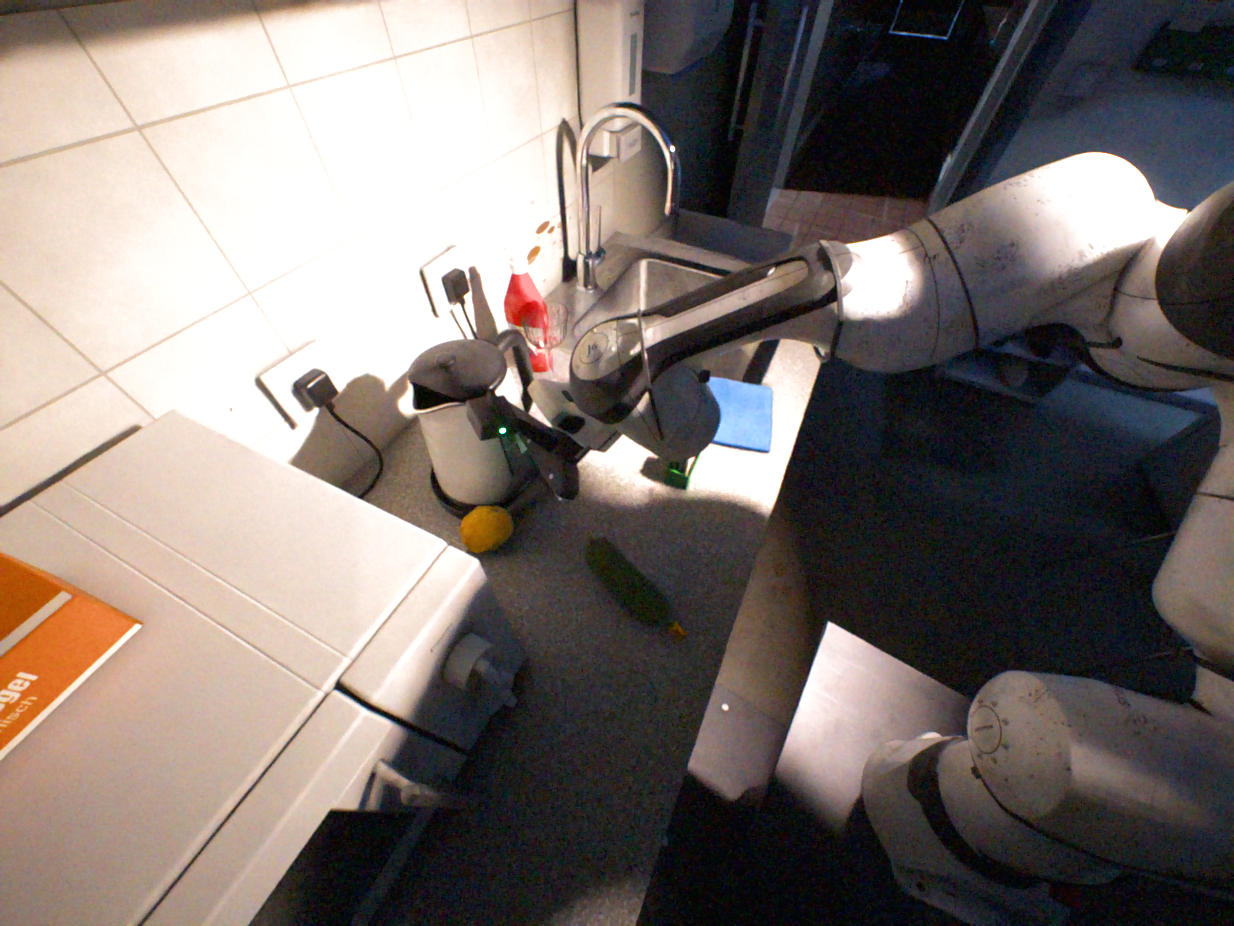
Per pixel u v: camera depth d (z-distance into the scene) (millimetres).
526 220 880
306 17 454
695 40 992
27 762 257
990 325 325
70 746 262
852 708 633
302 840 266
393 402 739
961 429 2060
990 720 320
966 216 315
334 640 301
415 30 556
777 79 1498
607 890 427
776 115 1447
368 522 357
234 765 258
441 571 335
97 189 370
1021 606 1549
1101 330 318
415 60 569
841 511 1772
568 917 415
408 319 706
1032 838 350
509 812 462
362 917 382
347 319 612
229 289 477
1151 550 1694
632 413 410
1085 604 1558
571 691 532
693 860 1116
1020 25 2749
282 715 274
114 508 360
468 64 640
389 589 324
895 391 2209
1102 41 1543
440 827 453
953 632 1489
